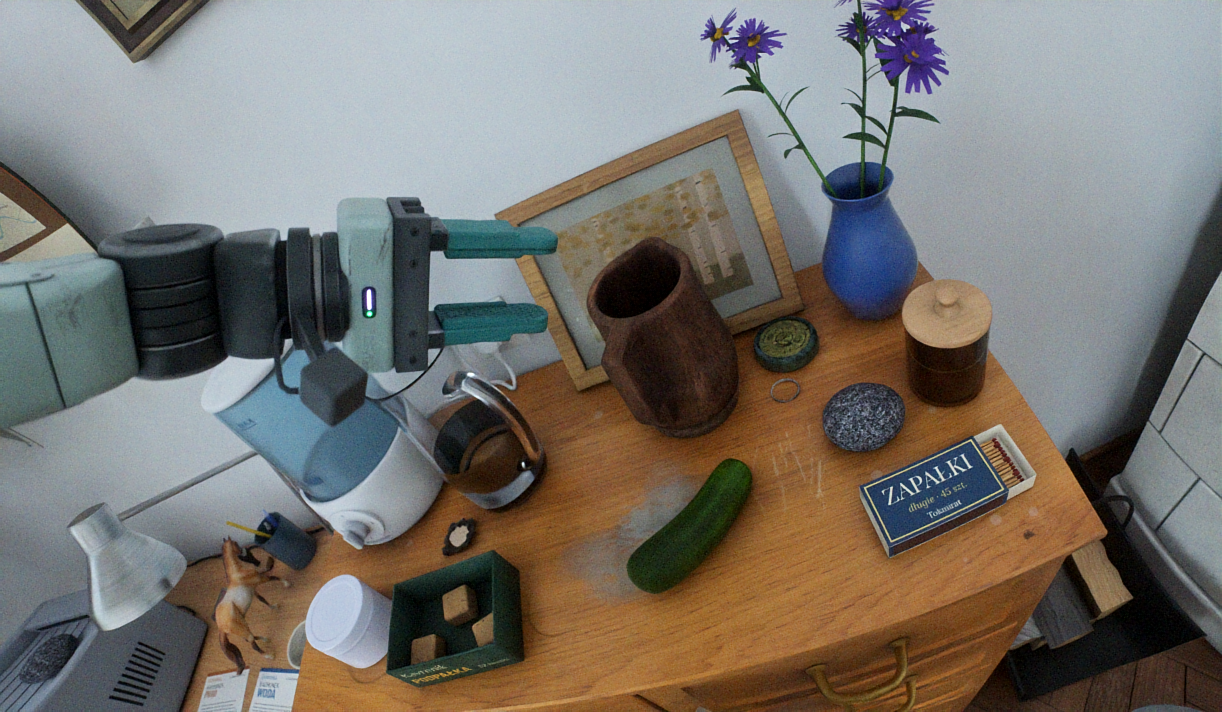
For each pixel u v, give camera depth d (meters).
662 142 0.580
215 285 0.251
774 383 0.589
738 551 0.478
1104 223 0.692
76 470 0.921
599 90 0.558
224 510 1.022
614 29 0.517
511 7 0.494
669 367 0.513
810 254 0.712
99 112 0.490
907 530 0.403
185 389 0.789
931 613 0.379
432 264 0.683
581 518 0.573
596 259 0.643
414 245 0.290
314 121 0.546
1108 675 0.835
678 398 0.529
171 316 0.231
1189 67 0.533
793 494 0.494
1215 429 0.680
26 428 0.826
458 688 0.484
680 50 0.534
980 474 0.404
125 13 0.418
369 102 0.541
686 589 0.472
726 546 0.486
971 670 0.623
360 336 0.298
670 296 0.480
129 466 0.917
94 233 0.587
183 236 0.236
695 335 0.506
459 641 0.519
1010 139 0.605
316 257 0.271
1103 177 0.639
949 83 0.559
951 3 0.495
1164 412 0.789
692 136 0.575
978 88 0.561
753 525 0.489
